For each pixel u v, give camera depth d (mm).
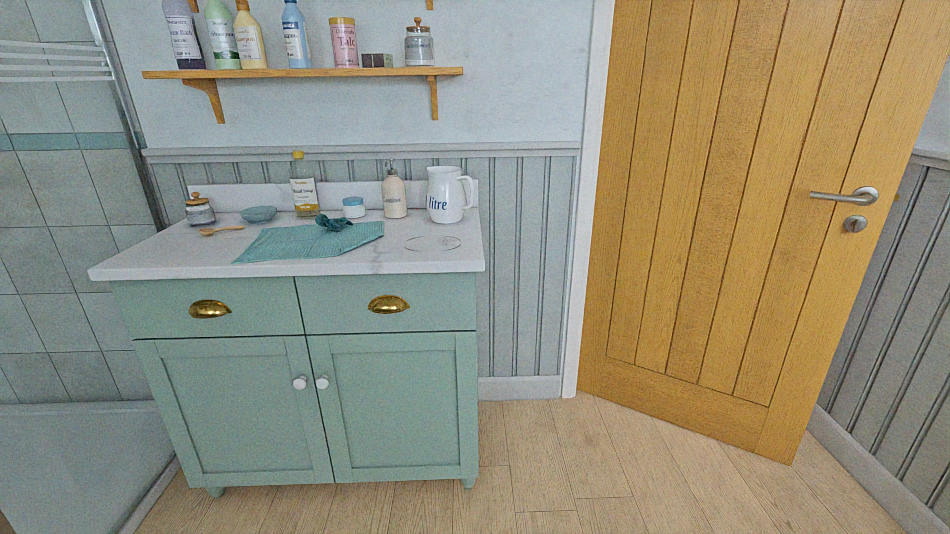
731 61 1171
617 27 1288
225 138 1361
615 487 1409
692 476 1444
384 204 1309
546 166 1412
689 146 1295
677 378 1578
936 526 1176
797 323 1304
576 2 1240
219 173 1390
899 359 1275
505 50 1284
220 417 1214
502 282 1576
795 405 1387
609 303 1616
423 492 1401
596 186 1488
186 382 1163
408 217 1327
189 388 1171
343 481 1317
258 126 1349
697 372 1526
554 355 1712
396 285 1056
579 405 1758
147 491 1349
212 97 1286
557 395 1783
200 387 1171
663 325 1533
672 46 1231
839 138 1107
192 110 1325
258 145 1372
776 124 1166
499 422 1678
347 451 1268
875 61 1024
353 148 1352
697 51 1203
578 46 1286
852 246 1168
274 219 1326
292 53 1173
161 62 1270
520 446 1569
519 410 1736
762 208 1250
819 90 1096
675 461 1500
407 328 1106
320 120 1348
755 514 1318
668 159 1339
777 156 1189
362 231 1211
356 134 1368
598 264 1585
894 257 1282
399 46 1272
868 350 1373
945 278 1147
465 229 1218
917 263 1217
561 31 1269
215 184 1373
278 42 1258
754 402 1459
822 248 1206
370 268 1013
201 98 1312
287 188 1374
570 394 1788
